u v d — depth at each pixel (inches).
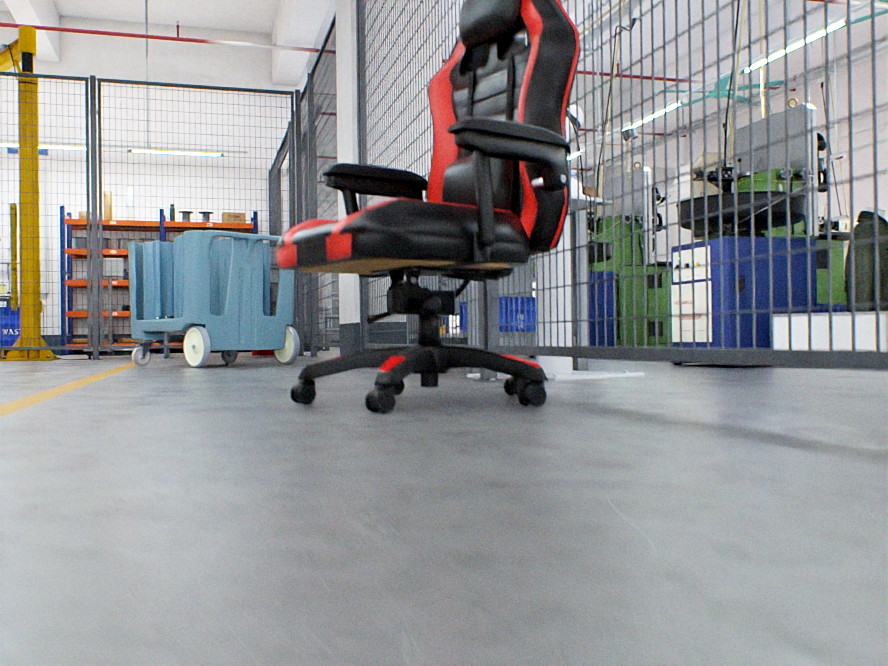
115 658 16.52
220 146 466.62
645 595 20.09
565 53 79.26
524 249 78.09
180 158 460.66
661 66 541.36
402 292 78.74
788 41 247.76
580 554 23.94
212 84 465.71
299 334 319.42
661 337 290.40
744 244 157.14
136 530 27.73
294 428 59.04
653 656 16.27
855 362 51.77
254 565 23.22
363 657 16.41
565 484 35.29
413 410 72.52
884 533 25.97
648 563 22.90
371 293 211.43
